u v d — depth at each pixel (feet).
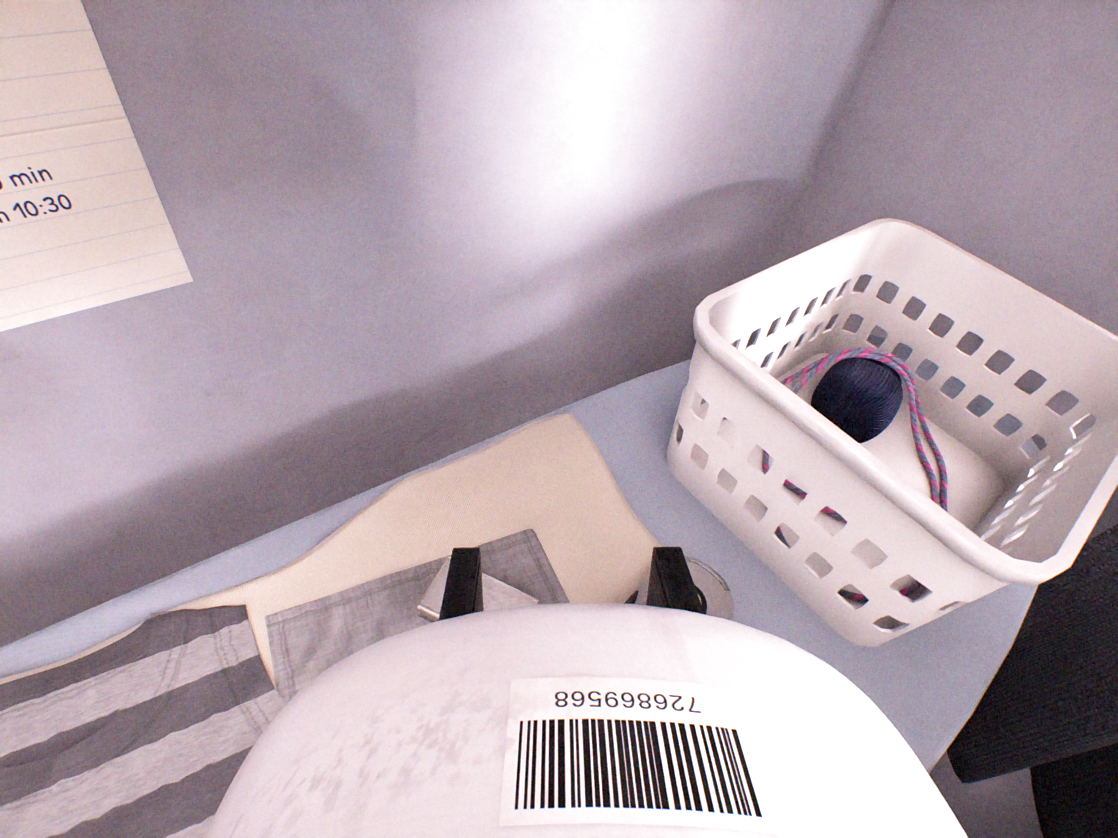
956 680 1.304
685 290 2.440
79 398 1.255
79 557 1.543
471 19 1.198
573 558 1.381
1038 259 1.877
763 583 1.407
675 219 2.069
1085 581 1.545
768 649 0.186
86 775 0.964
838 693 0.179
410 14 1.125
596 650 0.169
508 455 1.558
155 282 1.184
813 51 1.882
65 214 1.013
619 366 2.551
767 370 1.807
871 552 1.501
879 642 1.303
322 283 1.420
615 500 1.506
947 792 2.953
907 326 1.836
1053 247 1.832
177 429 1.457
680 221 2.094
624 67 1.501
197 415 1.464
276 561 1.277
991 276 1.617
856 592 1.416
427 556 1.333
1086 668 1.495
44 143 0.930
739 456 1.340
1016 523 1.316
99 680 1.061
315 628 1.189
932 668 1.316
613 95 1.543
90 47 0.884
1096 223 1.723
